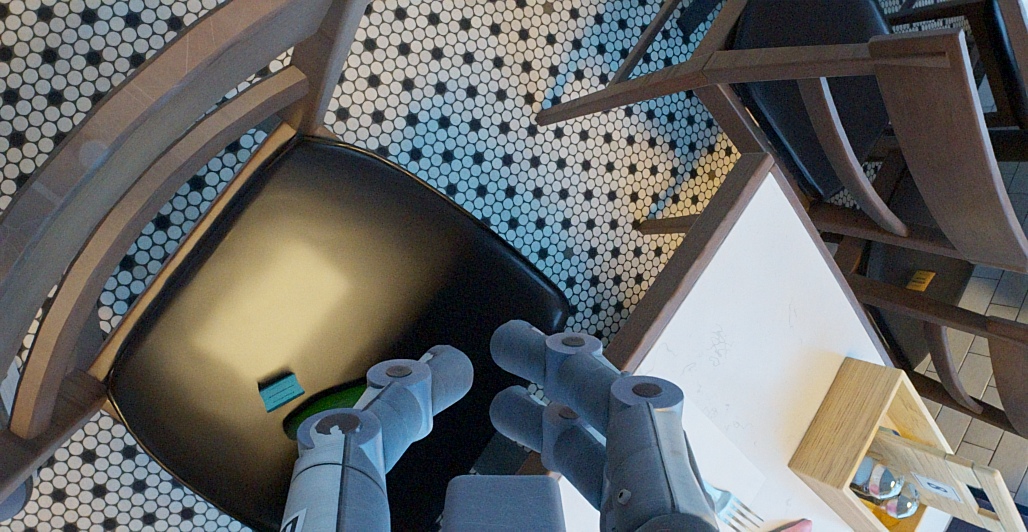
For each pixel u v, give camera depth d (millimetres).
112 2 846
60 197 222
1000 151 1328
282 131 618
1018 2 749
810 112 778
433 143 1136
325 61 389
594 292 1365
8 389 737
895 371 557
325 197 616
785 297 541
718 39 917
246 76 333
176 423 569
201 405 579
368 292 649
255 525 623
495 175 1208
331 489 121
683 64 936
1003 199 635
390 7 1062
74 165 224
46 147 829
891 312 1185
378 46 1062
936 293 1273
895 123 668
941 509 608
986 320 883
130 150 256
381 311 658
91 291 398
